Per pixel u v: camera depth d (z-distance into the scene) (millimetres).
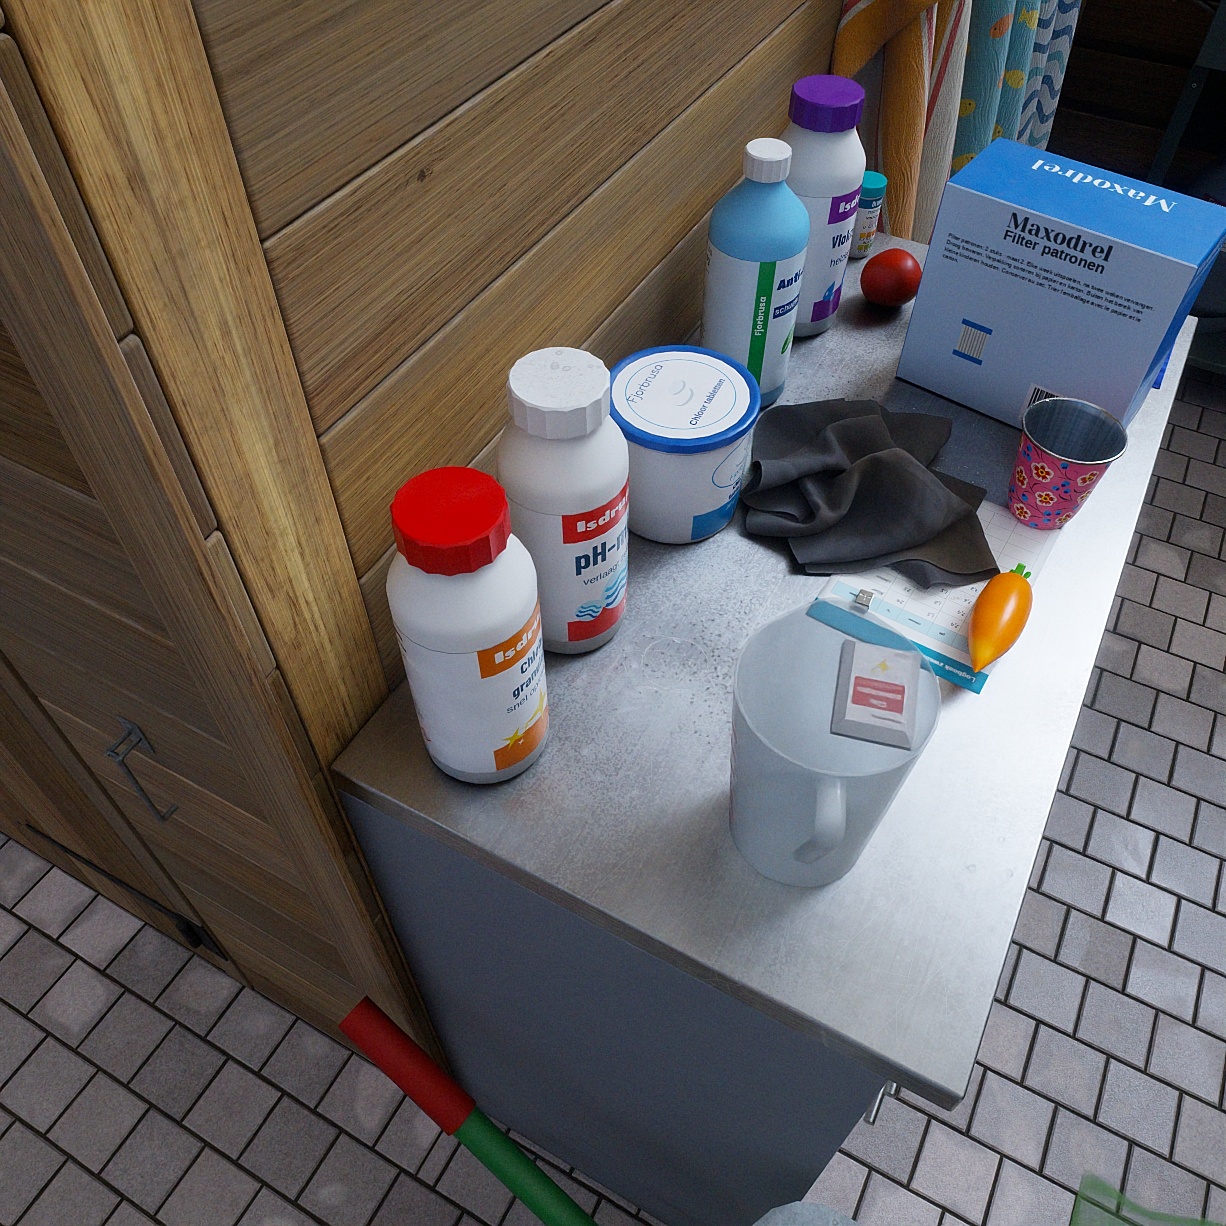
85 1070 1433
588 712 769
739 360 950
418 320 639
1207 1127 1394
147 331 458
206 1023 1475
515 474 674
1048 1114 1404
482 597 589
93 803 1133
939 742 754
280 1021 1478
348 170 534
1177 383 1031
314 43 482
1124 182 878
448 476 590
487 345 725
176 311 468
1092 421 867
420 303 634
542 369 655
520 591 606
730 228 865
